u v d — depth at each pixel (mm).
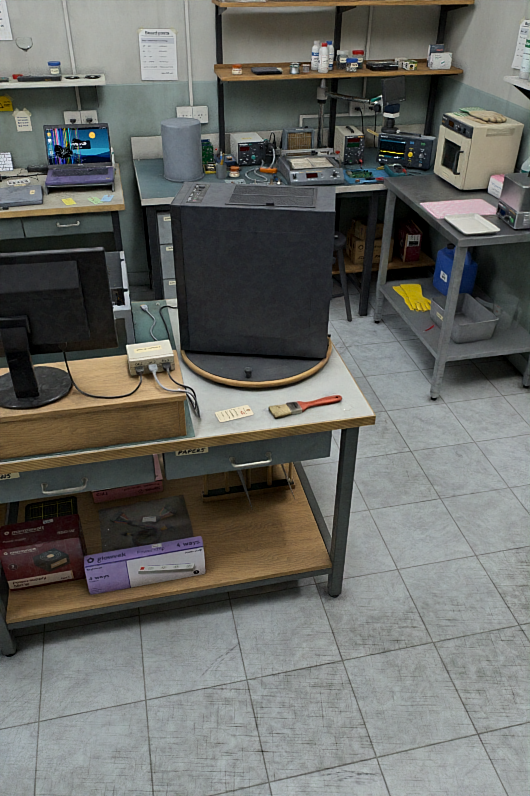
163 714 1902
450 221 2806
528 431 2996
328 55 3394
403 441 2930
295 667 2026
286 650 2074
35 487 1691
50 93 3489
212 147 3603
